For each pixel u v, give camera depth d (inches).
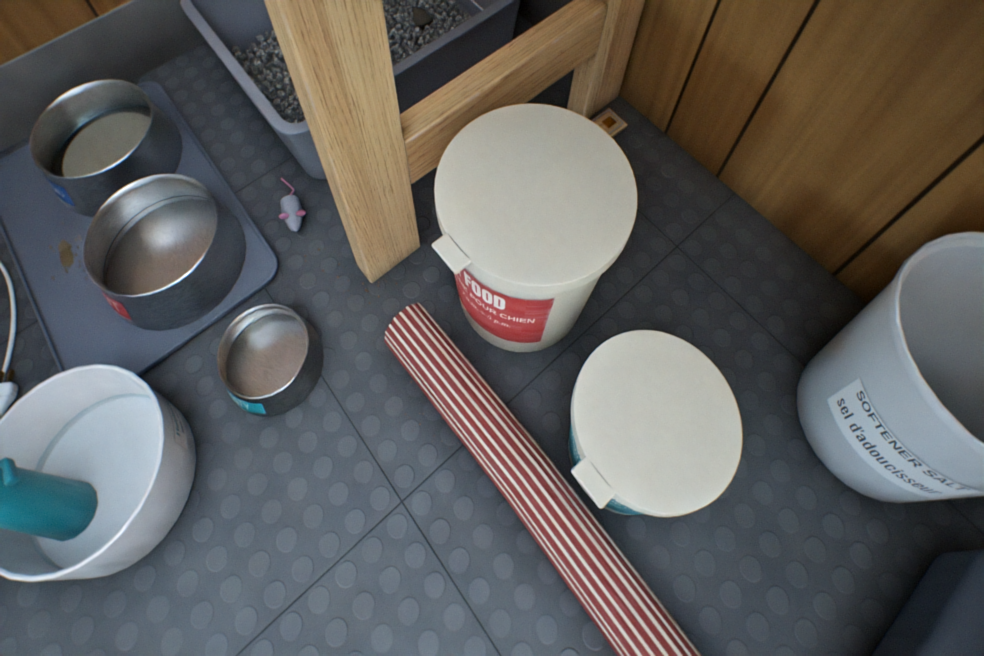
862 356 19.72
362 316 26.93
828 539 22.22
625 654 18.99
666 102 30.47
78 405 23.91
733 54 25.56
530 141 21.61
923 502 22.79
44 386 22.11
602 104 32.36
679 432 18.89
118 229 28.20
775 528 22.43
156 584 21.88
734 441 18.73
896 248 24.10
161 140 29.91
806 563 21.85
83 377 22.79
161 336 26.45
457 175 20.92
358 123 19.60
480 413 22.09
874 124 22.10
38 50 30.12
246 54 34.88
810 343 25.95
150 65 34.63
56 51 30.73
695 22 26.30
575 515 20.35
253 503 23.17
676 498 17.95
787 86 24.24
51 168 30.29
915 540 22.16
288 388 23.95
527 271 19.02
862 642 20.65
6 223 29.54
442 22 35.47
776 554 22.01
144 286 27.41
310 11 15.42
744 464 23.56
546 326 23.09
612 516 22.72
